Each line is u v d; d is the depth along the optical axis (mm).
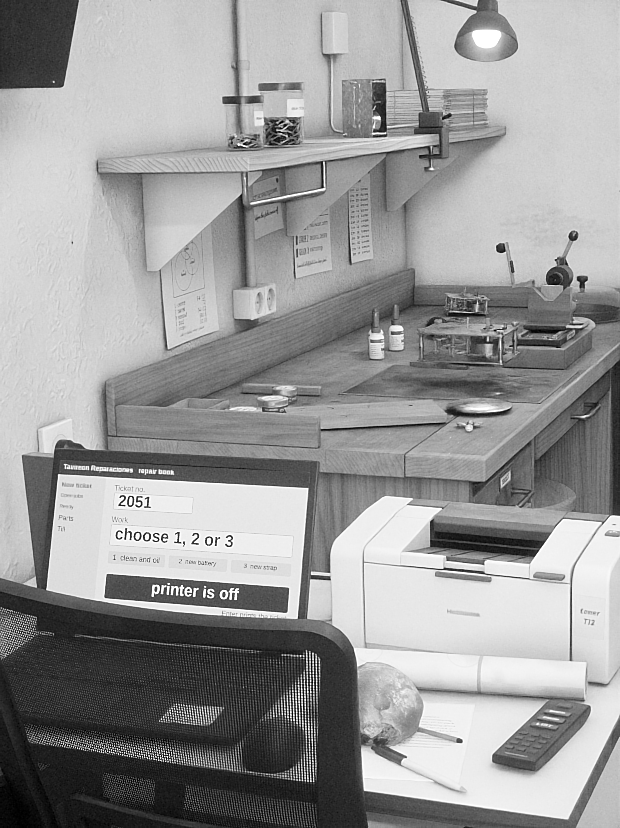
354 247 3544
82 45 2383
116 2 2475
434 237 3873
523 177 3762
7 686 1641
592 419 3346
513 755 1603
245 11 2877
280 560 1908
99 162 2435
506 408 2568
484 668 1793
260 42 3008
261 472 1933
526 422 2505
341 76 3425
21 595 1543
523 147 3748
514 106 3736
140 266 2593
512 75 3724
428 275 3899
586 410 3079
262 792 1517
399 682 1672
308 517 1906
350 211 3514
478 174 3801
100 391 2486
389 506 2037
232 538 1932
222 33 2847
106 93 2459
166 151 2661
